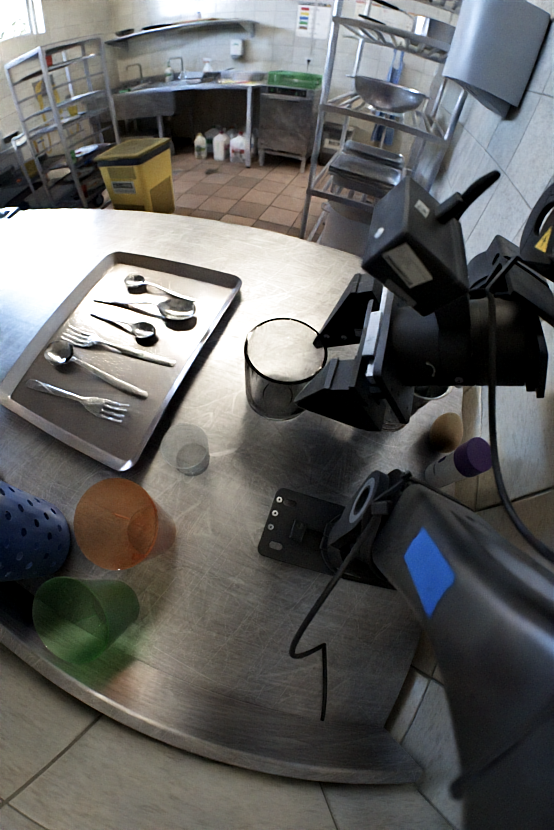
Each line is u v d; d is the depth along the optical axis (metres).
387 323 0.195
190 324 0.412
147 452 0.339
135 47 1.529
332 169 1.050
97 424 0.345
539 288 0.143
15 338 0.399
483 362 0.163
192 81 1.656
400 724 0.219
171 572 0.287
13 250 0.505
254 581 0.289
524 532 0.102
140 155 1.327
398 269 0.125
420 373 0.196
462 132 0.618
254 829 0.078
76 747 0.108
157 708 0.170
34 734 0.097
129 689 0.181
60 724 0.123
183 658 0.250
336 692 0.240
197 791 0.109
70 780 0.073
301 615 0.276
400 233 0.108
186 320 0.415
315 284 0.462
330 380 0.205
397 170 1.096
